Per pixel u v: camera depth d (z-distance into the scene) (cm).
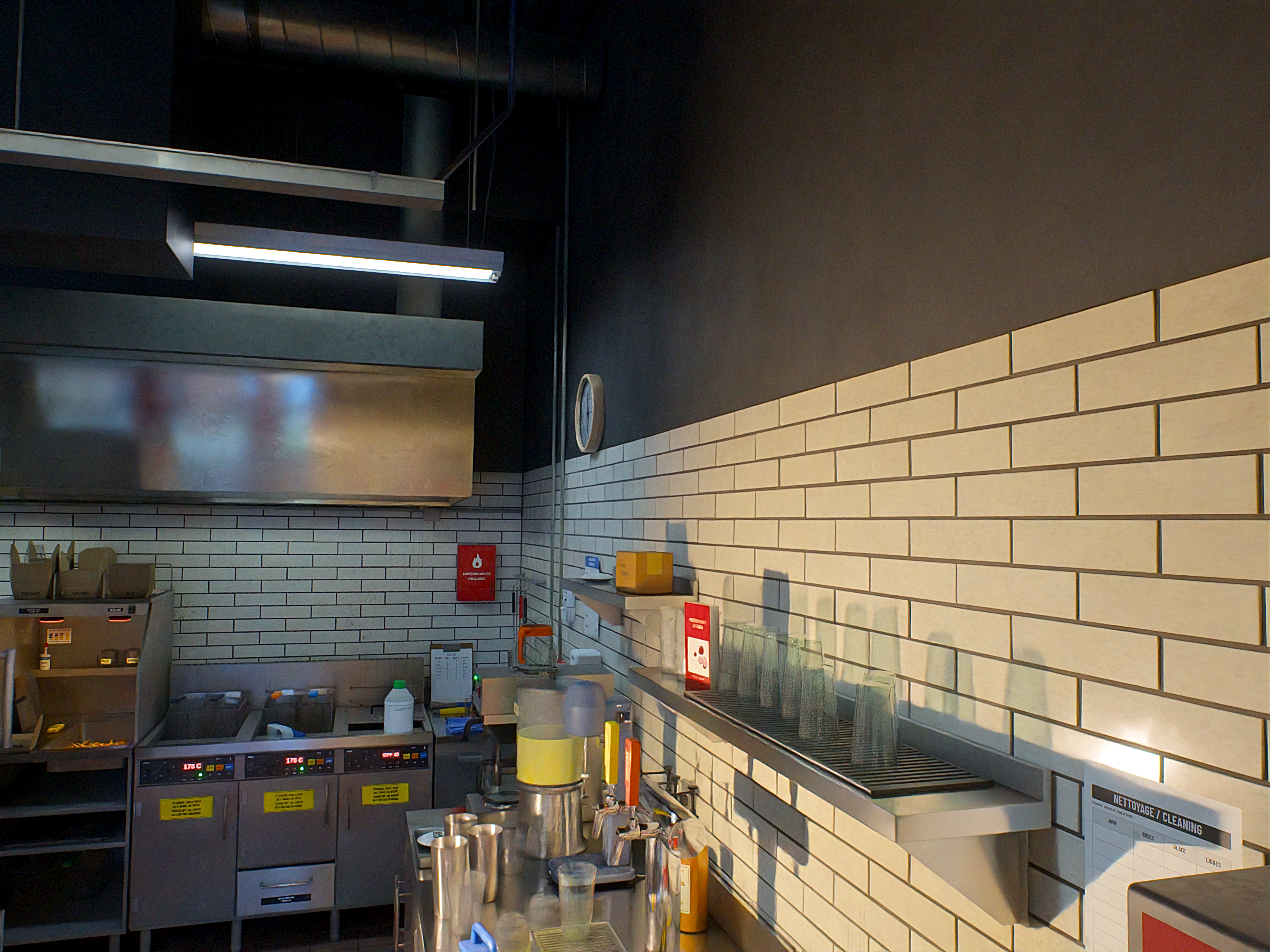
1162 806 101.1
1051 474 119.4
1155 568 103.4
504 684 284.6
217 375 364.3
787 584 192.3
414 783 408.3
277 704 452.4
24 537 438.2
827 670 174.7
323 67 424.5
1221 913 68.9
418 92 418.1
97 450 352.6
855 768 130.0
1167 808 100.5
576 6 364.5
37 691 420.1
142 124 257.0
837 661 171.2
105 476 354.4
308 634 473.8
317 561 476.3
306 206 402.3
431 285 364.5
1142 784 103.8
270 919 423.4
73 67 252.5
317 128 390.4
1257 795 91.0
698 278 247.8
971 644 134.0
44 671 425.7
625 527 310.3
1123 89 109.5
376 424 381.4
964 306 137.5
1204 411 97.9
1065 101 118.6
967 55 138.3
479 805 288.2
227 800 386.0
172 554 456.9
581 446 357.5
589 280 368.8
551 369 438.8
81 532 445.3
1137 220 107.0
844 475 170.7
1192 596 98.7
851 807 120.3
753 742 150.3
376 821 403.0
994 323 130.8
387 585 486.1
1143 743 104.3
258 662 457.5
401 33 324.3
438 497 475.4
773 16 205.7
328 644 476.5
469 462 393.8
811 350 184.2
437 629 492.9
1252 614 92.0
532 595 473.8
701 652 192.8
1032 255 123.7
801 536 186.6
